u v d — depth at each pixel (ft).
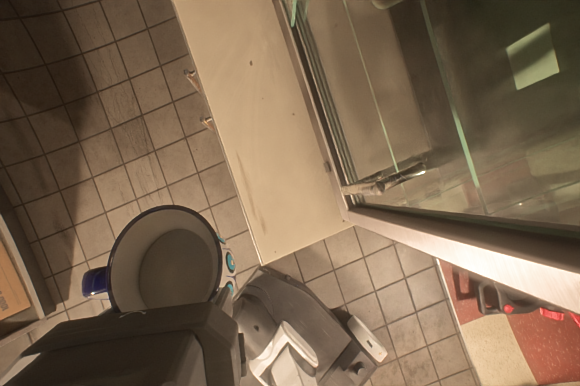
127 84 4.893
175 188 4.958
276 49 1.947
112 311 0.772
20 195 4.918
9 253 4.505
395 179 0.820
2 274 4.358
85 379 0.479
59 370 0.512
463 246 0.657
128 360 0.506
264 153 1.966
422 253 5.068
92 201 4.940
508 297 4.546
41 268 4.959
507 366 5.149
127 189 4.944
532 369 5.155
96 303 4.992
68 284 4.975
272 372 4.047
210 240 0.849
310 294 4.577
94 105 4.894
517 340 5.139
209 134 4.941
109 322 0.610
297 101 1.959
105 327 0.594
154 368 0.479
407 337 5.107
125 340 0.561
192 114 4.926
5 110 4.877
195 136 4.938
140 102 4.905
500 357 5.144
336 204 1.985
